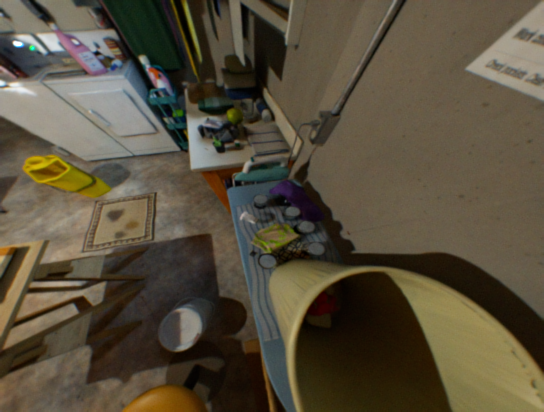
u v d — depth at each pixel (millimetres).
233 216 535
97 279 877
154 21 1070
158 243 1362
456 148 208
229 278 1213
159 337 829
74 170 1336
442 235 250
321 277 190
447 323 184
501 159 176
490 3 157
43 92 1141
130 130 1533
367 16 270
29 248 652
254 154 689
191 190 1665
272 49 663
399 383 194
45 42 1161
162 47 1199
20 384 918
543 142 150
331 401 171
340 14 318
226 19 1265
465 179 208
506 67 157
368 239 413
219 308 1111
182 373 927
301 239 486
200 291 1167
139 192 1653
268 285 422
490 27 160
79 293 1163
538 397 124
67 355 984
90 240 1369
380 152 314
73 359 974
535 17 138
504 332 139
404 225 307
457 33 182
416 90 232
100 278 880
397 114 266
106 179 1750
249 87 883
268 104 855
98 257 890
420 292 197
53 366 958
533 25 139
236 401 880
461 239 228
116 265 1267
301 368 198
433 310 195
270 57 705
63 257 1302
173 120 1555
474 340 162
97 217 1489
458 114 198
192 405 602
